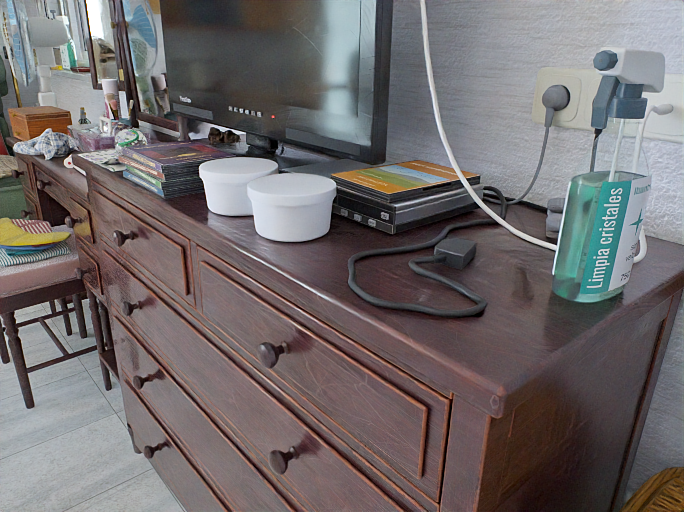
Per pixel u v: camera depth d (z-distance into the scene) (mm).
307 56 871
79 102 2743
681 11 672
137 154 933
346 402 600
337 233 735
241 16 991
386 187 740
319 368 627
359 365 566
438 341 475
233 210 790
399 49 1039
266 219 691
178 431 1117
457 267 624
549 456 586
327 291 566
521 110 872
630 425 771
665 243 715
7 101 3248
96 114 2573
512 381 421
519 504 571
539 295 563
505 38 864
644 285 590
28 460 1494
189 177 899
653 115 715
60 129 1907
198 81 1178
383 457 580
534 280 599
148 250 997
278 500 806
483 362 445
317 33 839
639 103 488
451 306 538
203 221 775
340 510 667
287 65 918
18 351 1622
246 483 890
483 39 895
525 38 838
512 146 900
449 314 511
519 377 427
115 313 1313
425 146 1045
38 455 1513
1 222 1737
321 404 655
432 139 1028
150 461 1403
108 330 1798
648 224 762
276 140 1004
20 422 1641
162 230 933
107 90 1876
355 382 577
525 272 619
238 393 828
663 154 726
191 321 928
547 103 798
